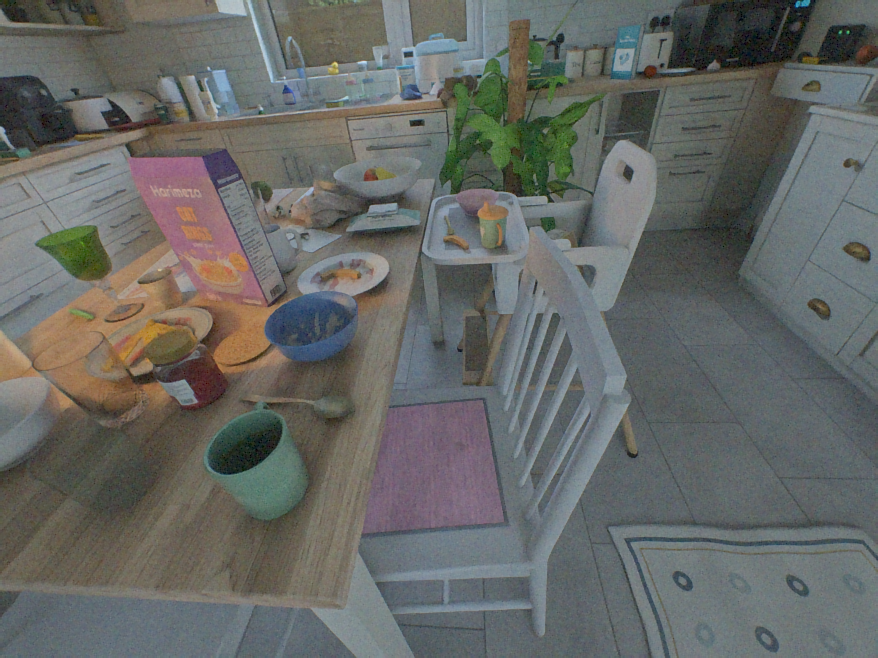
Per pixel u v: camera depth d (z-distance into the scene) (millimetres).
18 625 587
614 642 841
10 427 521
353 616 456
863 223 1260
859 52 1489
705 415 1297
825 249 1398
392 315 681
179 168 597
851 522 991
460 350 1672
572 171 1848
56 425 534
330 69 2514
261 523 393
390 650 611
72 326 751
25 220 1624
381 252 900
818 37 1818
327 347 541
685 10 2069
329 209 1084
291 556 364
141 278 742
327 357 561
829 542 950
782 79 1786
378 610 549
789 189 1554
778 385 1373
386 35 2494
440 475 725
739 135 2058
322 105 2409
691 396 1368
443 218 1100
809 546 947
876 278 1224
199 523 399
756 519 1018
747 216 2324
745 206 2291
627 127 2399
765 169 2155
